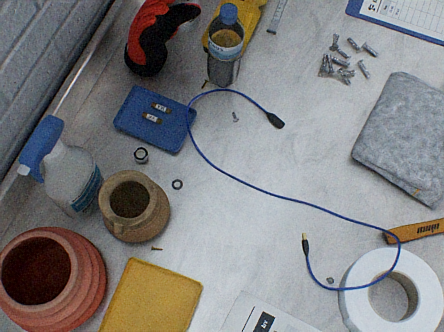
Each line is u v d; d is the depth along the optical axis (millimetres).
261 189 1034
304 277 986
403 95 1071
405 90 1076
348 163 1058
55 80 1009
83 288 869
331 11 1170
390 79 1102
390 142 1037
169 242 1003
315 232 1013
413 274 938
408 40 1149
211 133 1074
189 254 996
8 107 900
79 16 996
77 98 1055
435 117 1057
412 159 1026
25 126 976
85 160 906
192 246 1001
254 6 1105
